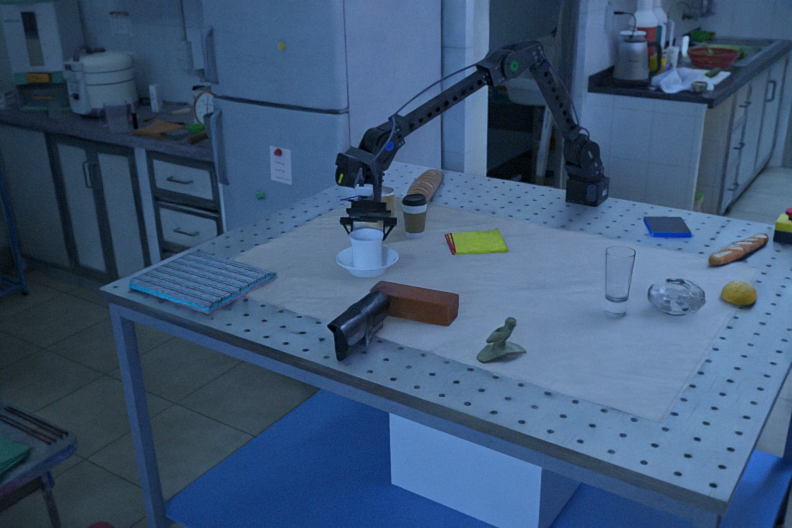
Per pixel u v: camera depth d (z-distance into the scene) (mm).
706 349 1589
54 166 3813
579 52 4028
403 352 1606
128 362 1971
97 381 3253
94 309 3846
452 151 3226
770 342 1610
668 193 4084
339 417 2577
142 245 3646
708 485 1222
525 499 2022
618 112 4086
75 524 2493
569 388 1473
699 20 5584
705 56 4378
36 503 2586
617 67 4079
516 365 1550
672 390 1459
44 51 3791
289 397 3115
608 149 4180
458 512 2162
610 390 1463
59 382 3252
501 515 2085
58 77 3841
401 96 2901
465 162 3219
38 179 3938
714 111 4367
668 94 3921
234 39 2752
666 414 1391
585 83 4095
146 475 2100
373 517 2152
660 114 3974
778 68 5166
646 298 1799
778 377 1492
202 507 2203
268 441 2469
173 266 1960
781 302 1768
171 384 3220
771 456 2349
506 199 2425
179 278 1895
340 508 2187
